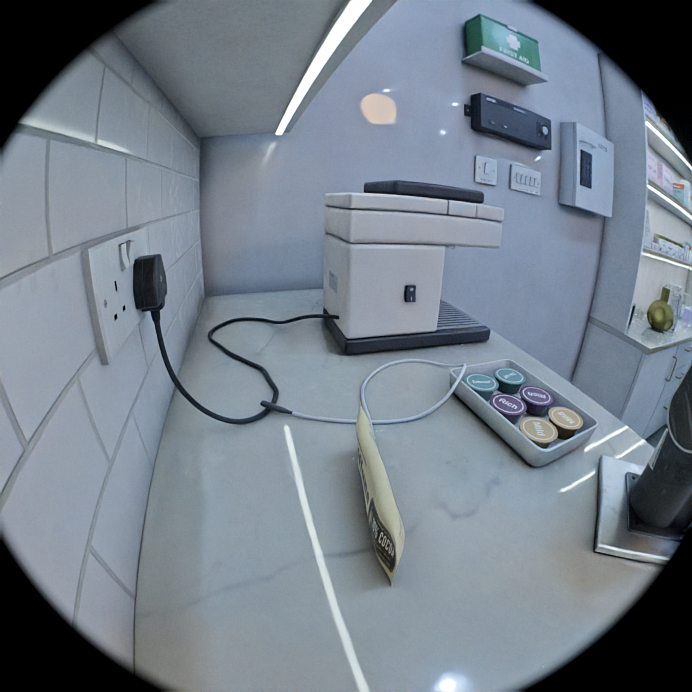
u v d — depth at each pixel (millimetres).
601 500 243
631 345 1073
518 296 1142
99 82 150
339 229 519
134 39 162
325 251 624
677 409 175
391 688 127
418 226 495
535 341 1255
